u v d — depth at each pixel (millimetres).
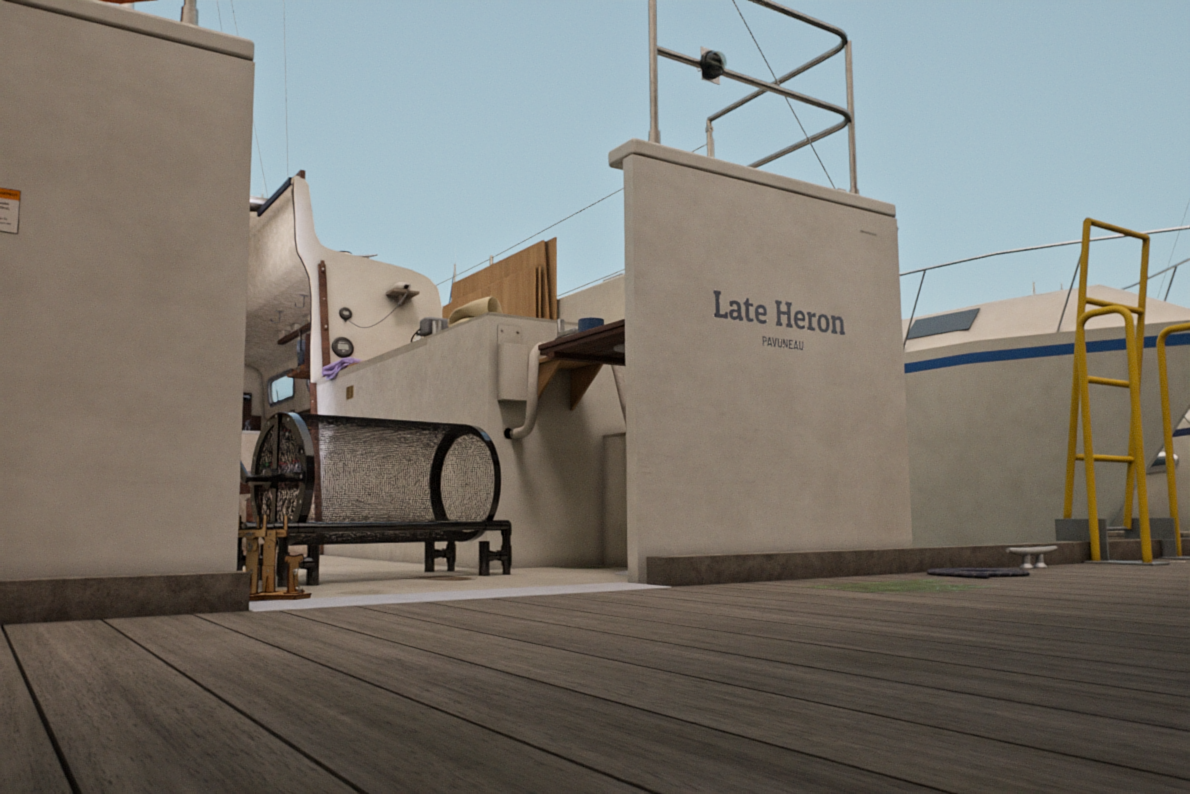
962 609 1709
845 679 986
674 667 1074
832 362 2870
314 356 4898
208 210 1928
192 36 1944
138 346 1831
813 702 872
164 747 713
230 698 907
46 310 1753
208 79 1955
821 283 2879
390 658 1161
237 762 667
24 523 1700
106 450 1783
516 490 3263
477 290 4987
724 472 2595
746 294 2708
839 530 2812
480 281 4964
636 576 2409
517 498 3262
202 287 1907
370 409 4169
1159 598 1899
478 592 2151
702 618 1591
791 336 2787
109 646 1292
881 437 2954
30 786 610
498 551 2865
